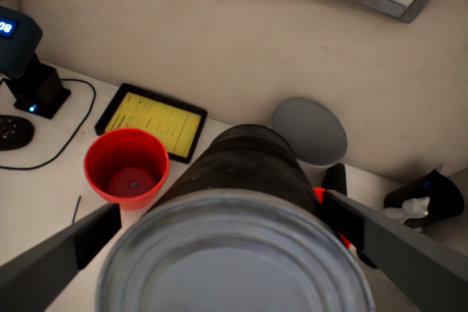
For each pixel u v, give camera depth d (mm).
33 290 64
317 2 324
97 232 92
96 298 98
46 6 414
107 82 530
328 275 90
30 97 425
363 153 539
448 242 494
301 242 87
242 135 210
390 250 72
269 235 88
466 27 311
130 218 413
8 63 337
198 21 379
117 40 438
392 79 388
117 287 97
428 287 59
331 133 447
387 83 395
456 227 488
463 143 459
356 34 346
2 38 336
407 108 424
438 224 525
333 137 444
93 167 363
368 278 434
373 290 427
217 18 369
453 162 503
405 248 66
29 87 424
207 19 373
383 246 75
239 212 87
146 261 94
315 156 488
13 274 59
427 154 501
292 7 335
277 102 474
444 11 303
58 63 515
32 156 422
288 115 464
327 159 446
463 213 484
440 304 56
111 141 382
